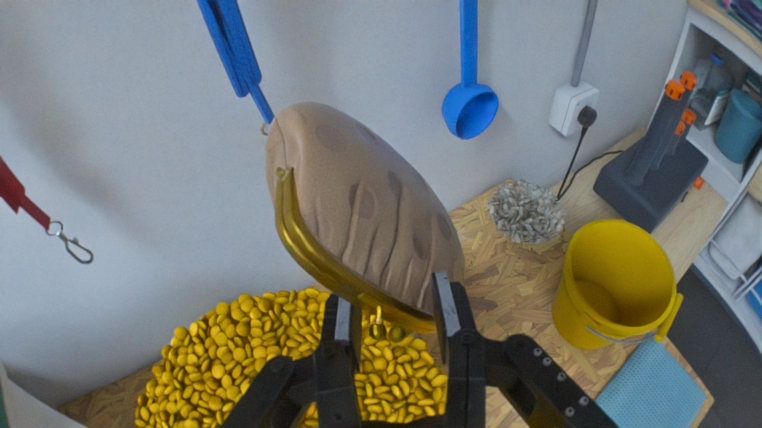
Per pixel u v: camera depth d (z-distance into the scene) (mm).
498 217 544
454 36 409
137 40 237
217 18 220
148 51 249
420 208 181
